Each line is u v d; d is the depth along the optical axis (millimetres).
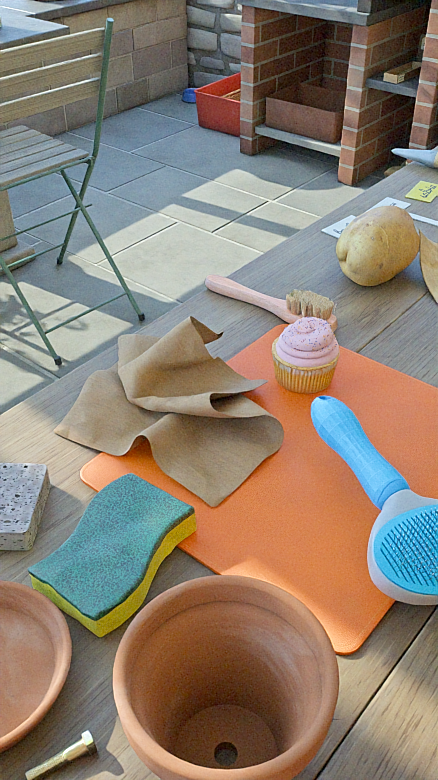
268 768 322
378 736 433
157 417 649
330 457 611
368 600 503
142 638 384
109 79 3712
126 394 648
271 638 404
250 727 429
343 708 447
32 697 446
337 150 3094
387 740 431
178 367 655
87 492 587
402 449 619
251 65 3141
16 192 3081
